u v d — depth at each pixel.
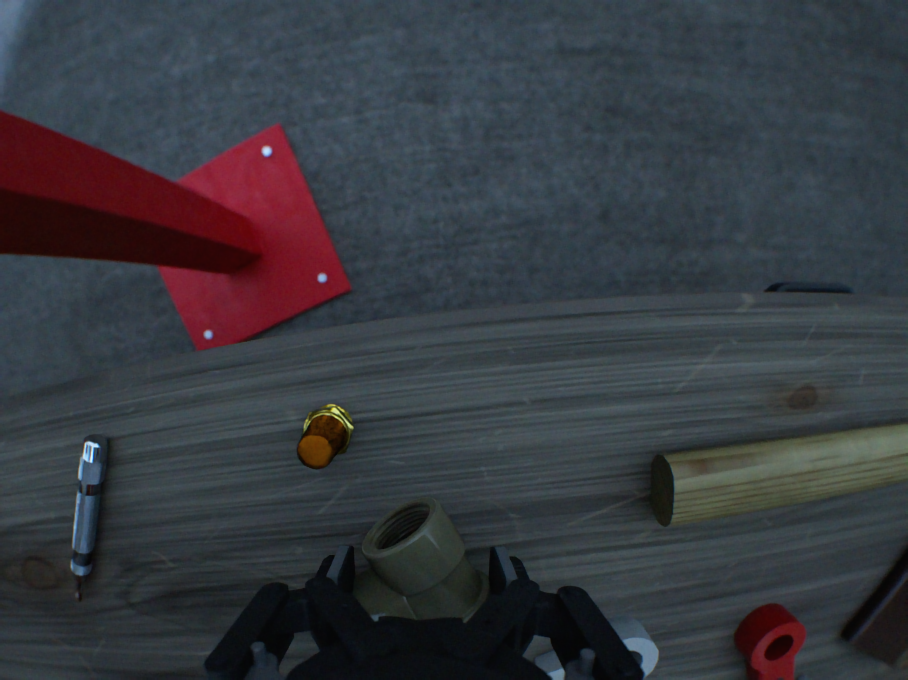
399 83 0.789
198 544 0.246
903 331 0.165
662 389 0.193
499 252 0.918
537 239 0.899
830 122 0.690
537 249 0.908
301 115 0.827
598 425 0.203
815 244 0.816
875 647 0.228
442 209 0.891
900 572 0.211
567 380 0.196
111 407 0.217
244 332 1.015
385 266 0.949
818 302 0.167
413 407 0.206
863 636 0.226
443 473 0.218
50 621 0.285
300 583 0.251
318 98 0.811
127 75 0.791
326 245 0.927
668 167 0.803
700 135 0.764
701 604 0.239
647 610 0.242
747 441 0.198
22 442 0.229
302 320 1.008
